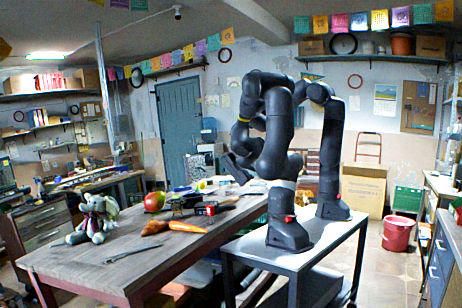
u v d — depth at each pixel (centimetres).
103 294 102.6
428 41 244.3
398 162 363.3
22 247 206.8
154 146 517.7
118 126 472.9
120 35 283.8
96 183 258.6
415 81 295.2
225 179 233.0
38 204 216.4
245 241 132.4
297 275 109.5
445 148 323.9
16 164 336.9
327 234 136.4
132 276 93.4
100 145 458.8
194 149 489.9
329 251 129.3
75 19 206.8
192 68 407.2
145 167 552.3
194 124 463.6
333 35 305.9
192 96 435.9
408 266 256.5
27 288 248.6
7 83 269.5
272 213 119.5
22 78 278.5
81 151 427.7
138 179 545.9
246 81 95.0
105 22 234.1
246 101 110.8
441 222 124.4
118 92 452.1
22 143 334.7
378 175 337.6
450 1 162.1
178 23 277.2
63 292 248.3
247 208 153.5
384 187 343.7
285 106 95.1
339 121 129.2
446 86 266.0
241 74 385.4
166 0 210.0
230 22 245.7
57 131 378.2
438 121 310.4
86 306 225.3
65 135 392.9
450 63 263.7
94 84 379.5
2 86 277.5
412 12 218.6
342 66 325.4
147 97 466.5
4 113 295.4
